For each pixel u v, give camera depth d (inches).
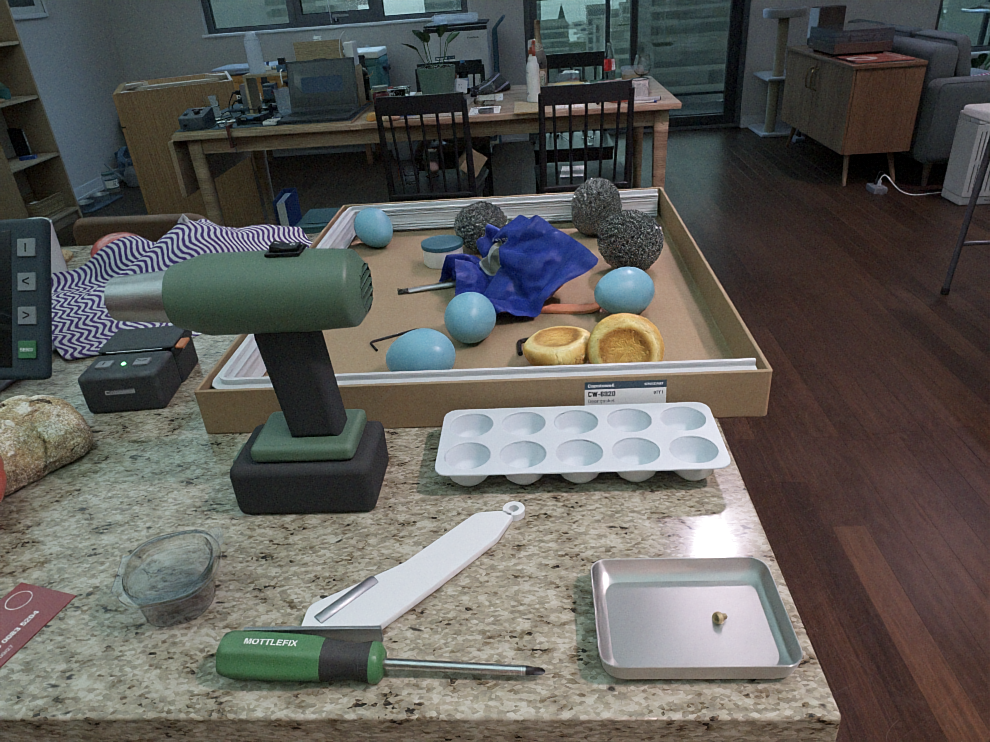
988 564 66.54
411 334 29.23
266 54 238.58
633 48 233.99
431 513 23.11
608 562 19.82
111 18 235.65
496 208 42.87
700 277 36.20
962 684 56.06
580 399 26.59
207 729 17.36
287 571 21.26
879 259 132.43
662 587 19.44
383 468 24.46
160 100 155.91
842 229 147.82
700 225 156.32
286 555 21.87
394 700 17.19
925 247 135.99
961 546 68.74
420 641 18.67
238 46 237.82
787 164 195.68
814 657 17.42
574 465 24.53
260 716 17.10
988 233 140.05
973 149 149.67
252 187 170.26
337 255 20.26
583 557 20.91
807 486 77.98
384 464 24.63
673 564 19.71
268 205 167.84
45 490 25.71
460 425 26.30
